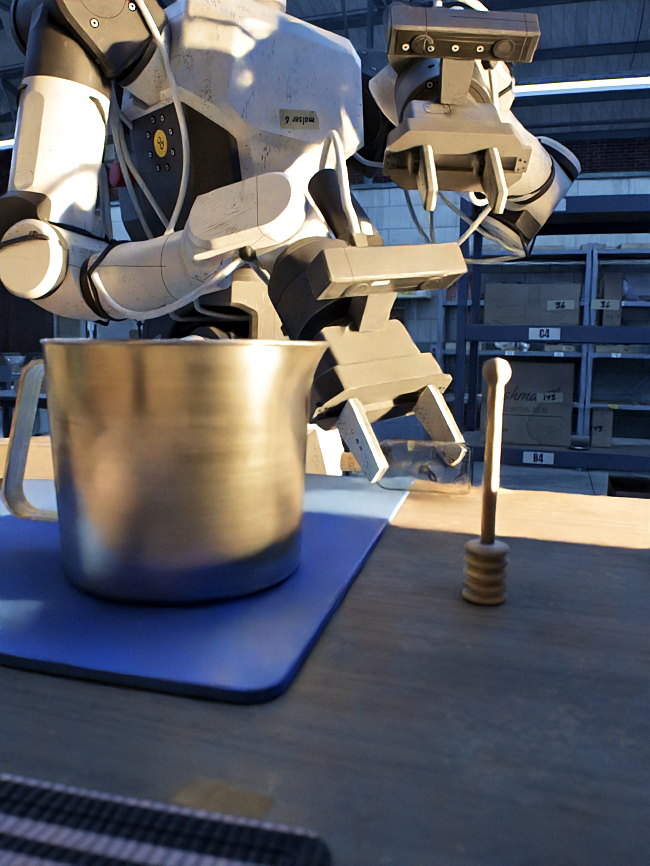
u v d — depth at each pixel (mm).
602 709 217
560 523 452
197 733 202
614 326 2407
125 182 807
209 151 749
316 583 320
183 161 743
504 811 168
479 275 2981
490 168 556
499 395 302
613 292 2534
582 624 285
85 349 271
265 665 236
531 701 222
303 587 314
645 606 306
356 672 242
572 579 342
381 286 504
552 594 321
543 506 500
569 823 163
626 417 5751
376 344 547
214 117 732
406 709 217
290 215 575
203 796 172
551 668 246
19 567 334
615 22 10584
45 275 652
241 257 595
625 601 312
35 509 363
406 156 585
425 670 244
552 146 855
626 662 250
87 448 279
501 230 884
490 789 177
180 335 944
